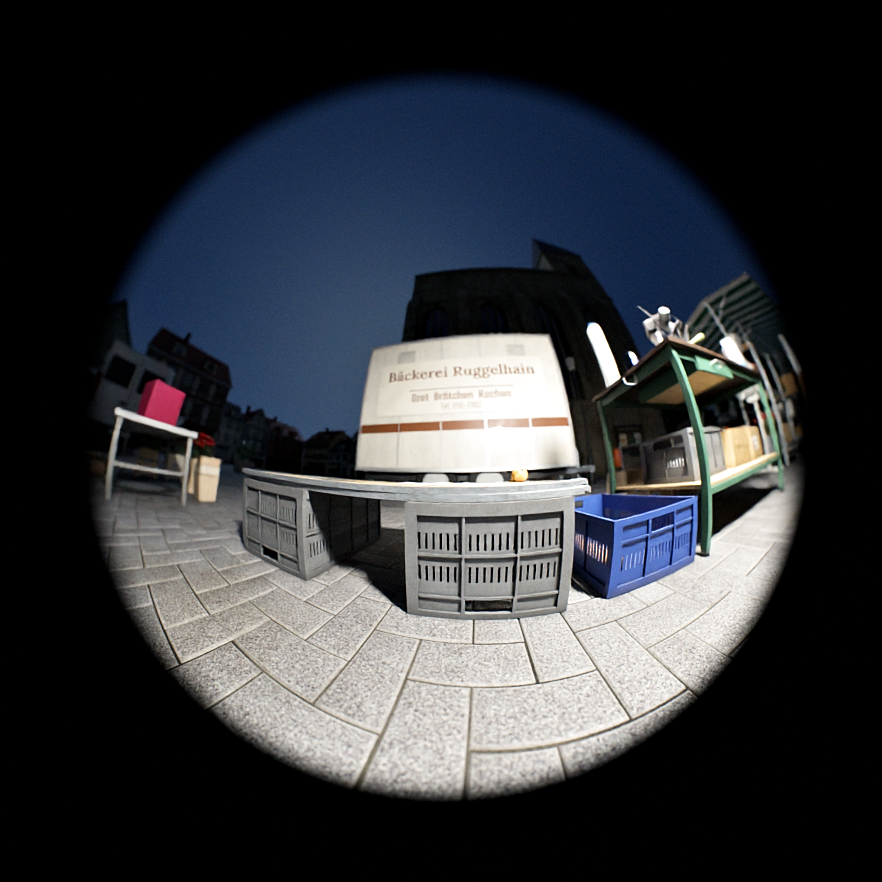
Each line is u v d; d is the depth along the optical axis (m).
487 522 0.392
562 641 0.205
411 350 3.029
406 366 2.946
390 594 0.432
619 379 0.710
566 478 6.753
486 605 0.384
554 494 0.400
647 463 0.631
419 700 0.117
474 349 2.857
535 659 0.180
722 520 0.284
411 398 2.786
